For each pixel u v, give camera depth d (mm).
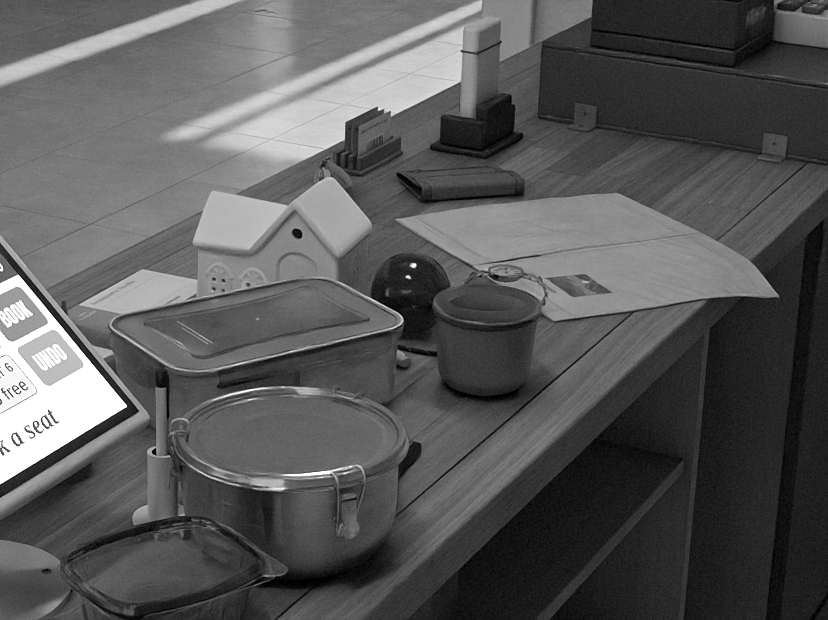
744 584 2894
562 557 2179
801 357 2756
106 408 1550
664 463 2405
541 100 2790
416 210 2414
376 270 2218
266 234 2029
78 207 5298
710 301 2180
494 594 2100
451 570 1662
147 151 5776
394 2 7637
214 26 7191
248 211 2066
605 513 2279
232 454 1558
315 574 1559
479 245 2296
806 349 2749
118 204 5331
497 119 2646
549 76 2774
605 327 2084
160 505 1638
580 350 2024
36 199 5347
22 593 1518
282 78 6565
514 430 1842
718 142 2695
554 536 2224
